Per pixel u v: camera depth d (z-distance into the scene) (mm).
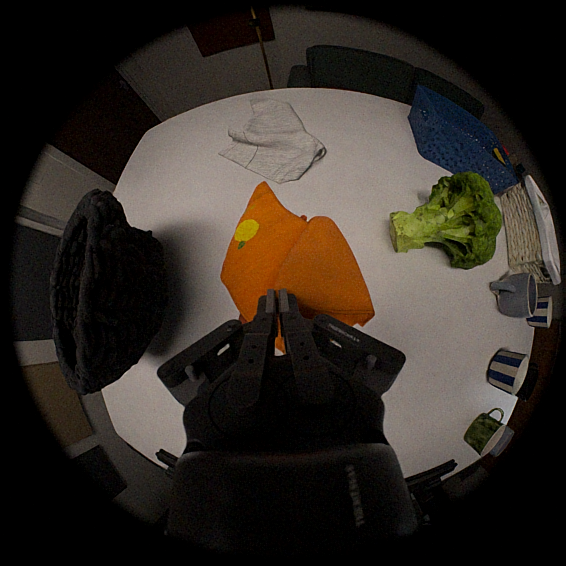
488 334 195
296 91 293
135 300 141
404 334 224
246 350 79
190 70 587
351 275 212
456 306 215
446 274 222
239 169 278
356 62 388
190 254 272
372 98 269
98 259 90
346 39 341
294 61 654
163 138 329
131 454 652
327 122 270
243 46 457
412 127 243
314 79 580
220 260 264
